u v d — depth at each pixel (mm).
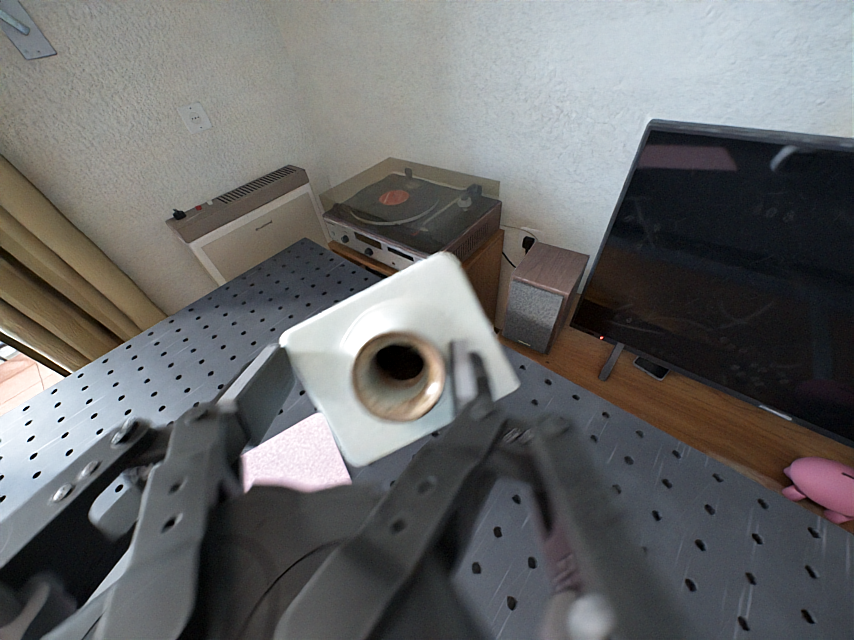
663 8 560
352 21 971
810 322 502
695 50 567
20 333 833
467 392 96
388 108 1093
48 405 626
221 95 1130
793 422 619
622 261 640
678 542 381
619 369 801
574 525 59
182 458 73
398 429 140
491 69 806
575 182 848
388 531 56
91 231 1015
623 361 816
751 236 483
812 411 583
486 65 808
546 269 738
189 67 1032
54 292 933
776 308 520
